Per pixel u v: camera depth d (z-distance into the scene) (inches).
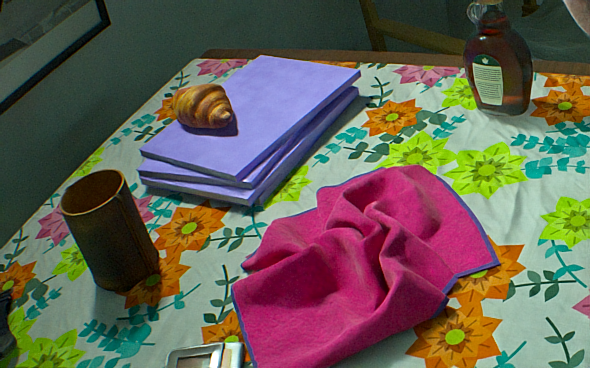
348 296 28.16
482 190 32.38
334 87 36.89
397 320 26.14
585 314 26.85
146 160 34.35
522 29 78.25
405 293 26.37
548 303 27.36
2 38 36.06
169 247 31.16
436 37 65.54
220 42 56.17
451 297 27.90
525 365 25.37
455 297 27.89
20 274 30.61
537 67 39.84
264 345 26.55
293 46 65.89
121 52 46.18
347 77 37.53
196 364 25.81
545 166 33.31
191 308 28.33
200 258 30.48
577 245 29.48
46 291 29.63
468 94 38.20
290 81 37.80
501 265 28.96
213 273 29.73
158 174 33.67
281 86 37.50
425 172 32.87
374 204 30.32
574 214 30.83
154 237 31.75
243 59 43.61
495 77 34.65
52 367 26.33
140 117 39.83
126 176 35.56
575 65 39.73
